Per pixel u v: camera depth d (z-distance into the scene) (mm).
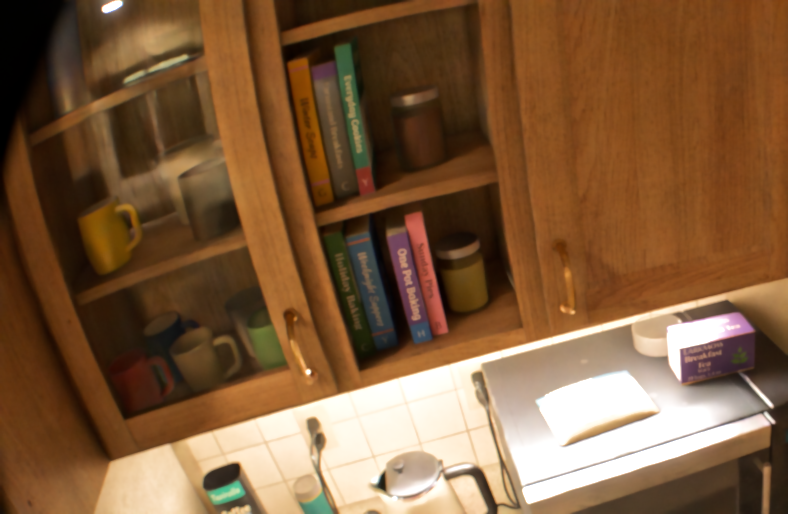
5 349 464
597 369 1191
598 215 914
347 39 776
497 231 1151
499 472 1398
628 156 888
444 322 969
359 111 751
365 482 1289
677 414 1081
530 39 748
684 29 830
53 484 527
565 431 1025
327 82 722
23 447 472
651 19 803
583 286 954
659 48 829
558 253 890
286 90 650
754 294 1530
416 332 944
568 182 867
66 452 581
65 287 565
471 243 980
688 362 1127
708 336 1131
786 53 910
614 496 984
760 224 1047
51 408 563
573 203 885
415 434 1295
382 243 1082
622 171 895
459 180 837
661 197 942
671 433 1041
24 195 479
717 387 1141
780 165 1002
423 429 1299
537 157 830
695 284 1040
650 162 907
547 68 777
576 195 885
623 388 1108
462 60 995
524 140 812
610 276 974
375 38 907
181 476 1018
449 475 1097
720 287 1064
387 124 988
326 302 802
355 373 869
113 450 690
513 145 826
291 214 725
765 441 1073
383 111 974
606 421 1047
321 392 835
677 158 922
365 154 782
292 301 758
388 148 1009
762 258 1073
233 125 618
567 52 784
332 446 1209
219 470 1041
